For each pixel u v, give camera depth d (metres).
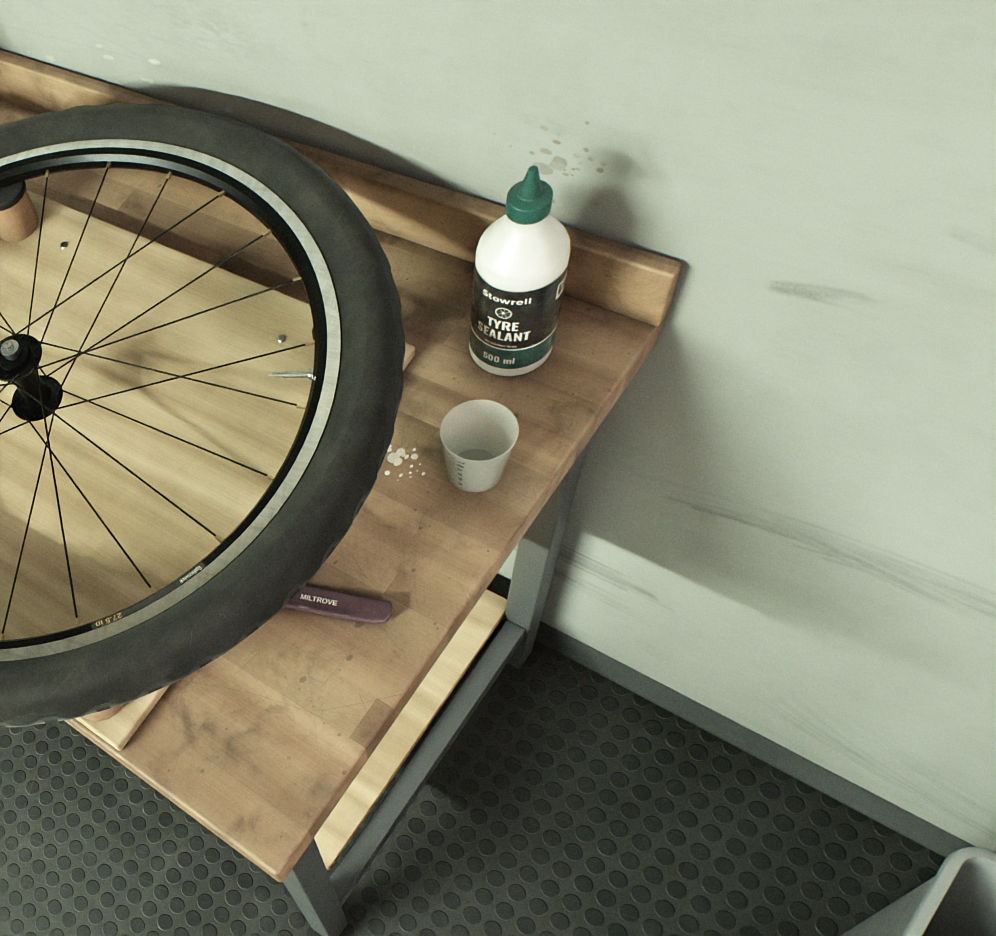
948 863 1.031
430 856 1.590
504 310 0.875
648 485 1.158
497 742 1.629
